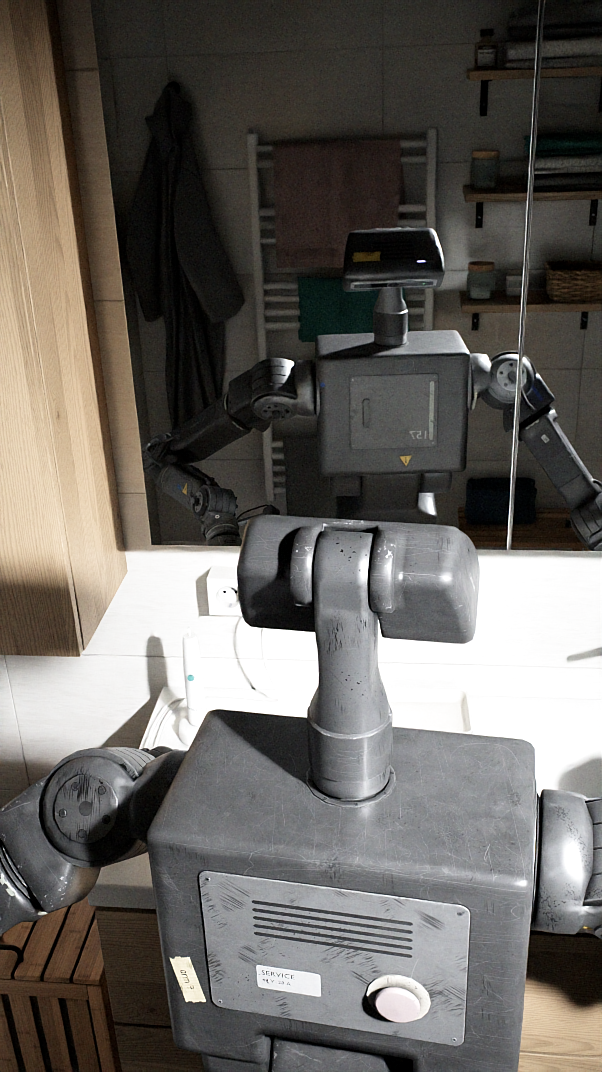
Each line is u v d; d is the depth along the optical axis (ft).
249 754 2.705
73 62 4.351
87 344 4.709
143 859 4.509
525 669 5.436
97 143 4.488
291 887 2.411
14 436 4.217
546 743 5.204
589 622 5.268
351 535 2.301
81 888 2.896
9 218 3.822
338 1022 2.581
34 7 4.007
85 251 4.664
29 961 5.160
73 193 4.491
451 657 5.450
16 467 4.279
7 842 2.822
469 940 2.367
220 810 2.512
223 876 2.444
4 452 4.254
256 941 2.517
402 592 2.286
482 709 5.412
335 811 2.493
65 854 2.787
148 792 2.735
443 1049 2.547
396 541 2.273
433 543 2.285
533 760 2.661
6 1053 5.391
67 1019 5.273
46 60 4.144
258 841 2.411
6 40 3.738
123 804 2.750
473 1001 2.451
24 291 3.950
